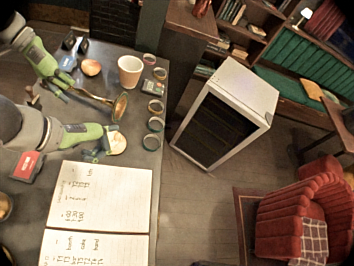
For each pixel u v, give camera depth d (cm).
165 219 144.2
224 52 210.8
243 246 151.9
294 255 99.3
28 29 35.3
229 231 155.6
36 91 64.4
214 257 140.6
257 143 222.1
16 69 165.4
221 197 169.8
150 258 50.5
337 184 122.8
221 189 174.1
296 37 203.7
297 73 252.7
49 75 40.9
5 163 49.3
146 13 84.5
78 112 66.1
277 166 213.9
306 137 265.6
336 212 134.5
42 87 66.1
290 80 240.9
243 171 193.5
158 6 81.6
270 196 147.9
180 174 168.2
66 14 207.7
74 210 49.0
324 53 219.7
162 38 108.1
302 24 198.2
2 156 49.8
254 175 195.6
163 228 140.3
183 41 109.6
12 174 47.3
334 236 129.6
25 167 49.5
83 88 72.0
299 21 188.2
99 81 76.4
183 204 155.0
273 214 128.8
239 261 144.7
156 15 85.4
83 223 48.2
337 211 134.0
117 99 60.2
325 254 121.7
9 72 161.0
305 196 112.6
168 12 101.2
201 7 103.6
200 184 169.6
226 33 208.4
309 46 213.1
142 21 88.0
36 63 38.8
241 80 123.9
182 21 100.5
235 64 132.4
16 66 167.0
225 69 124.3
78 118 65.0
